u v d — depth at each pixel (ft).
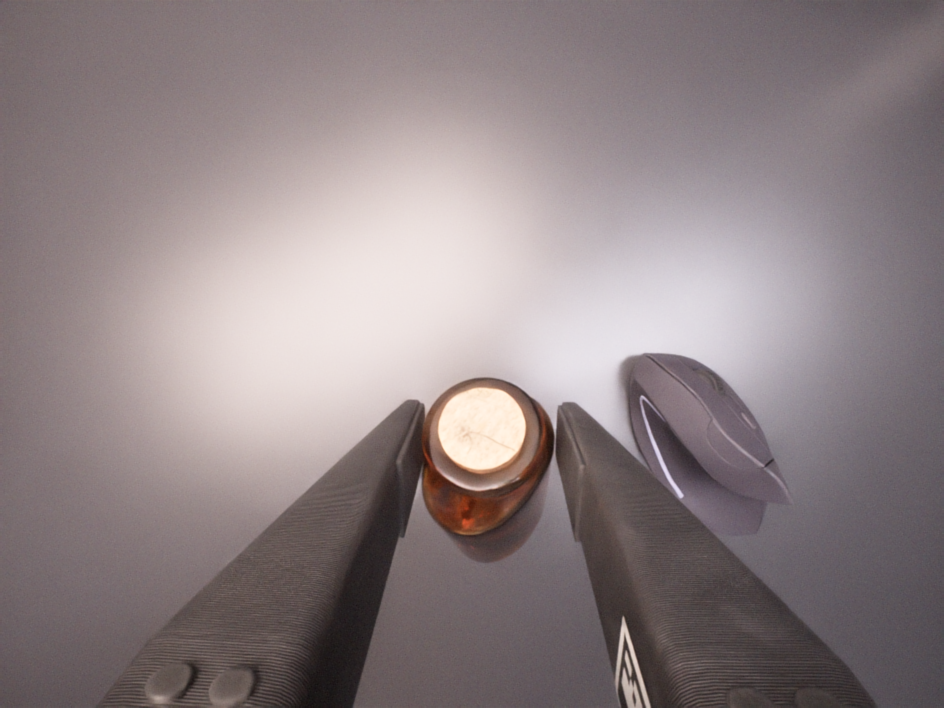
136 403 1.073
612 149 1.018
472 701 1.004
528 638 1.001
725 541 0.980
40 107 1.112
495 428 0.363
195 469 1.059
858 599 0.958
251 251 1.065
